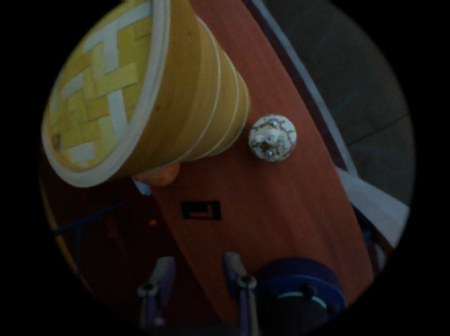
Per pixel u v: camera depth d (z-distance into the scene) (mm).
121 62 83
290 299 225
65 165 106
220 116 152
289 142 214
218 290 334
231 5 252
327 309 217
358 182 433
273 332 184
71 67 97
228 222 304
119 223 1975
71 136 106
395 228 213
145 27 78
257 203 283
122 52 82
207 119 137
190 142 138
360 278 241
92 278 2525
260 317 249
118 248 2063
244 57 258
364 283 239
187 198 326
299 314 195
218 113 145
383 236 220
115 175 91
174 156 141
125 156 82
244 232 297
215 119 145
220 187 300
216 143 201
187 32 80
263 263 294
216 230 315
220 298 335
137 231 1885
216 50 129
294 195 262
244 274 99
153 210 1755
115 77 85
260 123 222
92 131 97
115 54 84
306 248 266
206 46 112
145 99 74
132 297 2166
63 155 116
